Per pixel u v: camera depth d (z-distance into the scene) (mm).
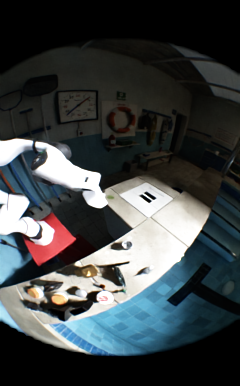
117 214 593
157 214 589
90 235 1291
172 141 3635
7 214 272
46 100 620
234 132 1519
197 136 2811
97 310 189
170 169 2772
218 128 1924
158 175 2466
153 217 573
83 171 317
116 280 316
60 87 545
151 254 410
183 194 729
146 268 345
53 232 591
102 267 362
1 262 323
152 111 1650
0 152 172
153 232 500
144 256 404
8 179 1014
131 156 2395
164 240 463
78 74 448
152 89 1145
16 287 169
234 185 918
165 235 484
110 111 1269
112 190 746
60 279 289
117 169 2426
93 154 1770
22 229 347
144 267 363
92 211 1601
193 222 536
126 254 413
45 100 611
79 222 1437
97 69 453
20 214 341
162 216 577
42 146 271
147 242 459
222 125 1725
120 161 2303
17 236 812
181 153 3842
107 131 1557
